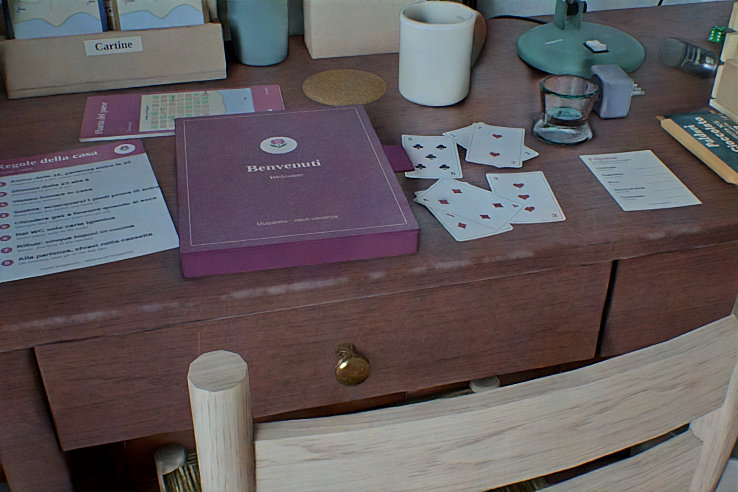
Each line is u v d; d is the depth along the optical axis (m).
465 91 0.953
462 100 0.961
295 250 0.682
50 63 0.943
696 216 0.760
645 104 0.957
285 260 0.685
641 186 0.803
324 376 0.748
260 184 0.751
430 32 0.897
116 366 0.687
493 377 1.014
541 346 0.796
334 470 0.450
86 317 0.639
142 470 1.488
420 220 0.751
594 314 0.791
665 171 0.826
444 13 0.962
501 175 0.819
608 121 0.920
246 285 0.670
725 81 0.925
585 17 1.196
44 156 0.842
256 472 0.442
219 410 0.400
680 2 1.272
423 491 0.474
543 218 0.754
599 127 0.907
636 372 0.479
